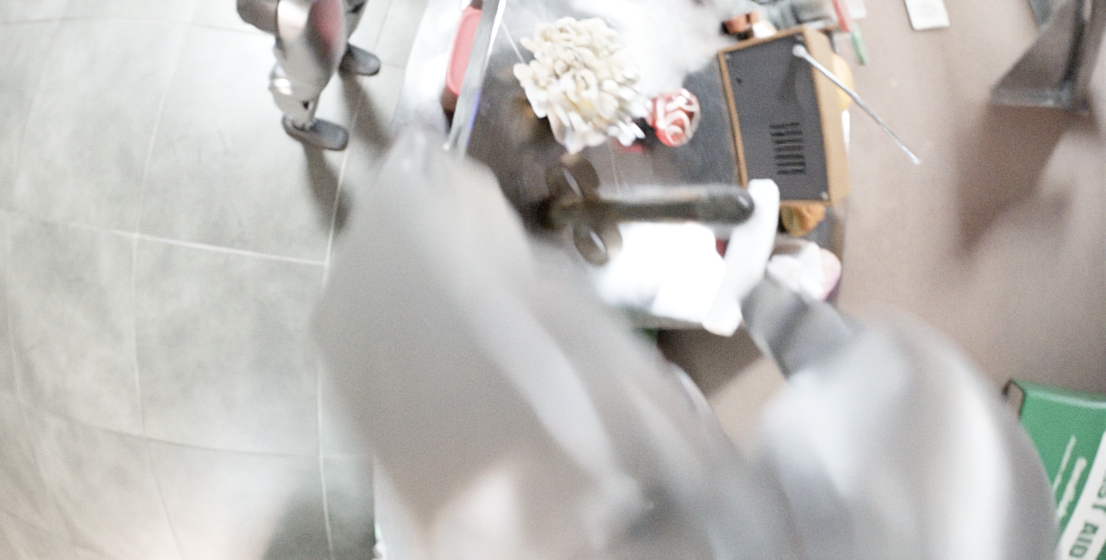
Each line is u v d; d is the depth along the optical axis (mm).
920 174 471
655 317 362
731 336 794
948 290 416
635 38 318
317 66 396
